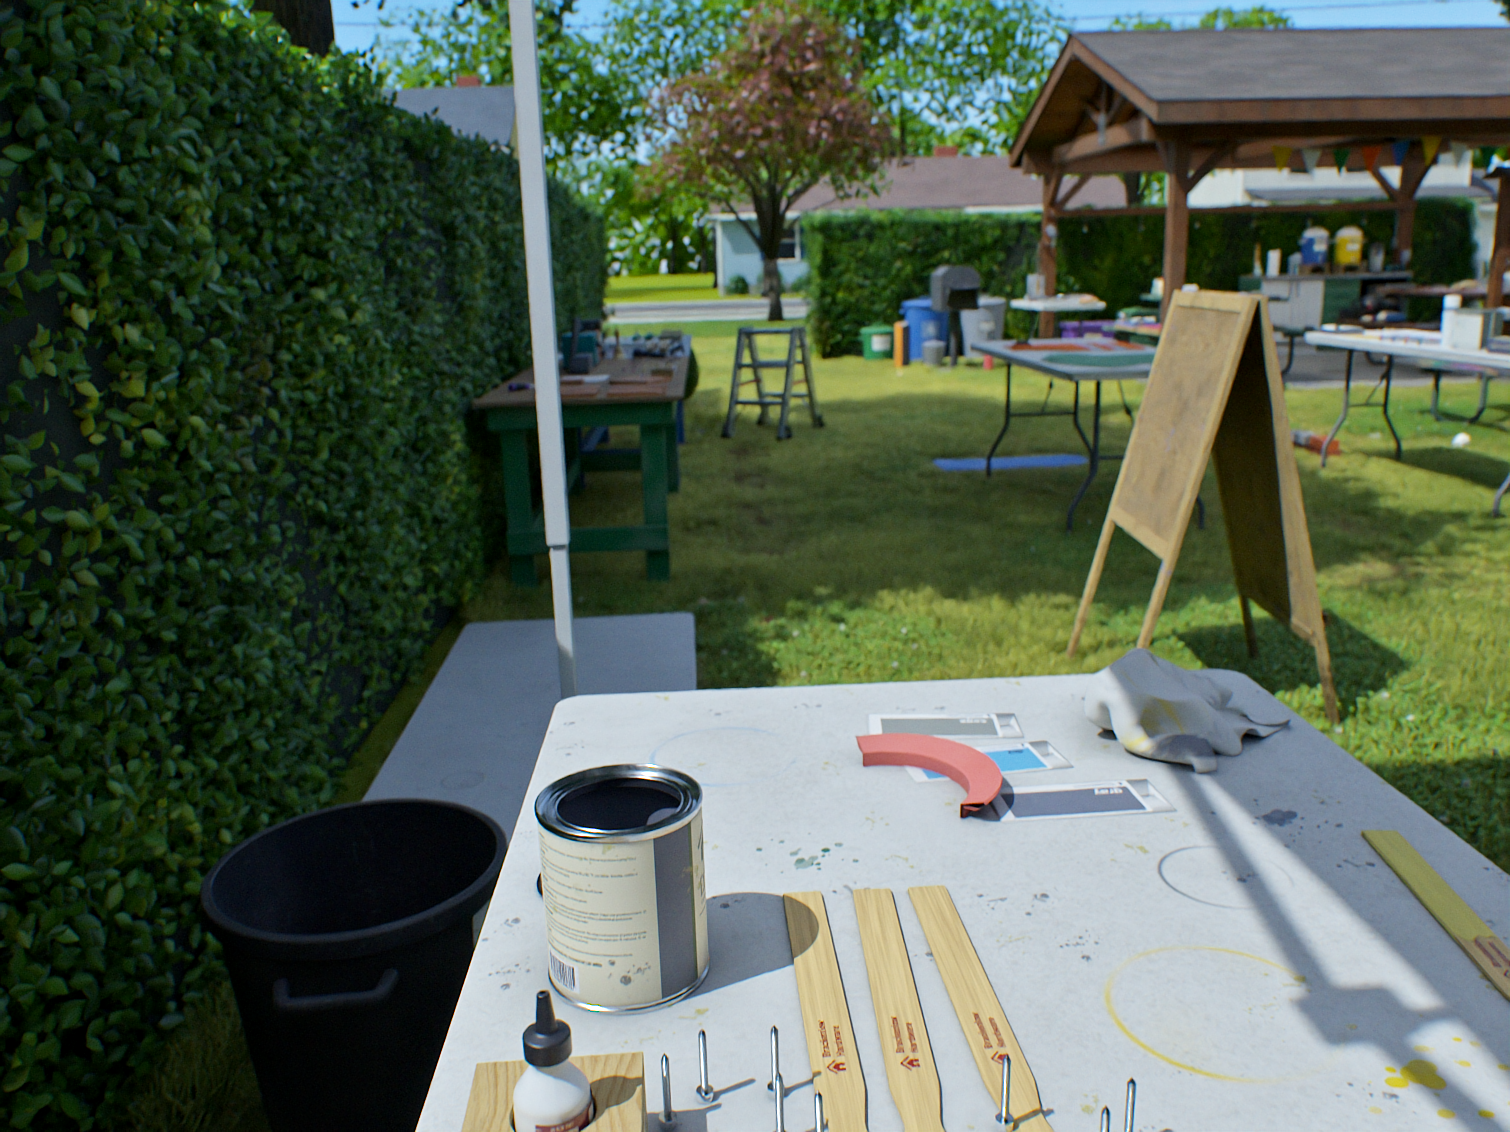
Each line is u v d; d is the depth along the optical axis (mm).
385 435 3227
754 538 5326
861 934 823
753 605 4144
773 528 5490
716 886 899
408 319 3495
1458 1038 696
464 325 4529
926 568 4595
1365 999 737
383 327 3257
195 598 2067
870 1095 667
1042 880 893
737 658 3614
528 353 5683
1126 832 963
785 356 15201
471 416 4683
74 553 1664
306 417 2679
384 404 3312
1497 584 4290
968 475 6540
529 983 782
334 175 2800
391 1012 1578
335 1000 1494
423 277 3957
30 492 1596
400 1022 1588
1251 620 3516
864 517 5462
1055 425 8285
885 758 1103
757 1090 674
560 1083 574
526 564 4528
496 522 4778
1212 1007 735
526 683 3390
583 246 8765
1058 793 1034
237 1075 1797
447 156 4145
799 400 10232
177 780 1939
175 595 1967
